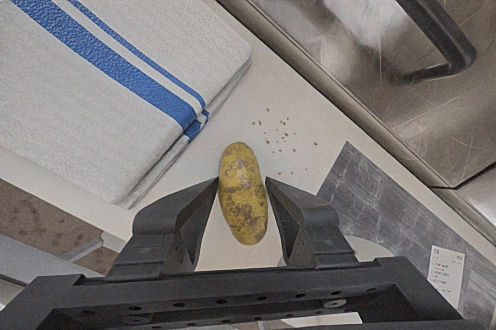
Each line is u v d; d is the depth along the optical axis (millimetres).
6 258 112
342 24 149
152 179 132
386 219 199
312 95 181
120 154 114
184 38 128
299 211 76
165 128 122
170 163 140
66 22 107
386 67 159
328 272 58
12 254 116
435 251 216
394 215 202
